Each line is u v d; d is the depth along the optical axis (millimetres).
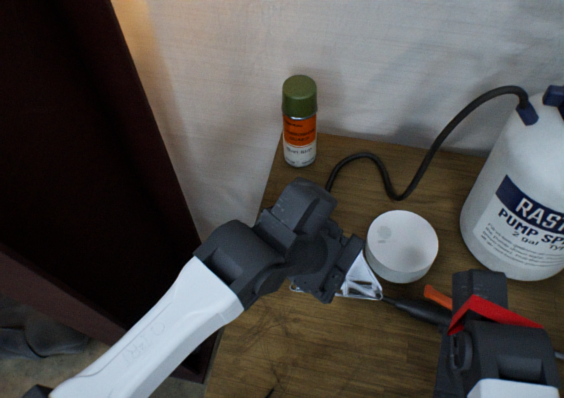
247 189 1371
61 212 885
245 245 499
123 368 446
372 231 854
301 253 581
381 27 838
